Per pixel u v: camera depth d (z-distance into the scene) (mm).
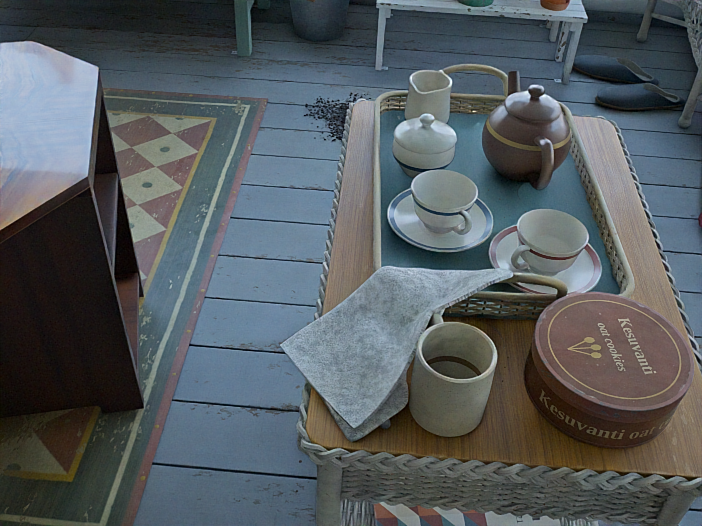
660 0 2850
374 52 2648
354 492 853
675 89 2533
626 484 746
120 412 1452
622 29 2879
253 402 1485
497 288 929
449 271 883
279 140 2198
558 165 1073
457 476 761
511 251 968
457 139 1183
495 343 870
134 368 1384
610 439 752
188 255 1802
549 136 1038
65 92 1266
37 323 1258
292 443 1416
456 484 829
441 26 2833
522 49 2710
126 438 1408
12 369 1318
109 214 1363
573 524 1093
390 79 2502
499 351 861
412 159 1058
